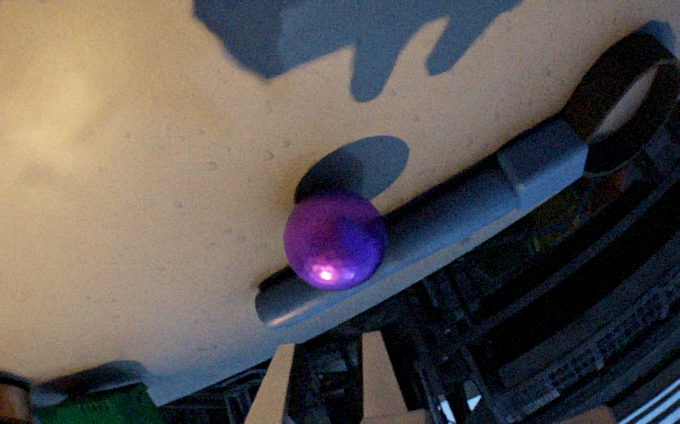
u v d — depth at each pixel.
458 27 0.112
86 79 0.082
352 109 0.131
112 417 0.240
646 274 1.306
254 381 3.052
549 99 0.159
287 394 0.090
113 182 0.117
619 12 0.117
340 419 3.654
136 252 0.153
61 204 0.113
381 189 0.177
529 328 1.688
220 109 0.111
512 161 0.173
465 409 2.100
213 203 0.146
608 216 1.928
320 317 0.295
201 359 0.300
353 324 3.307
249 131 0.123
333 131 0.137
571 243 2.053
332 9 0.095
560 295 1.714
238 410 4.841
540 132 0.172
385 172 0.167
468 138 0.166
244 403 3.081
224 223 0.159
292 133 0.131
